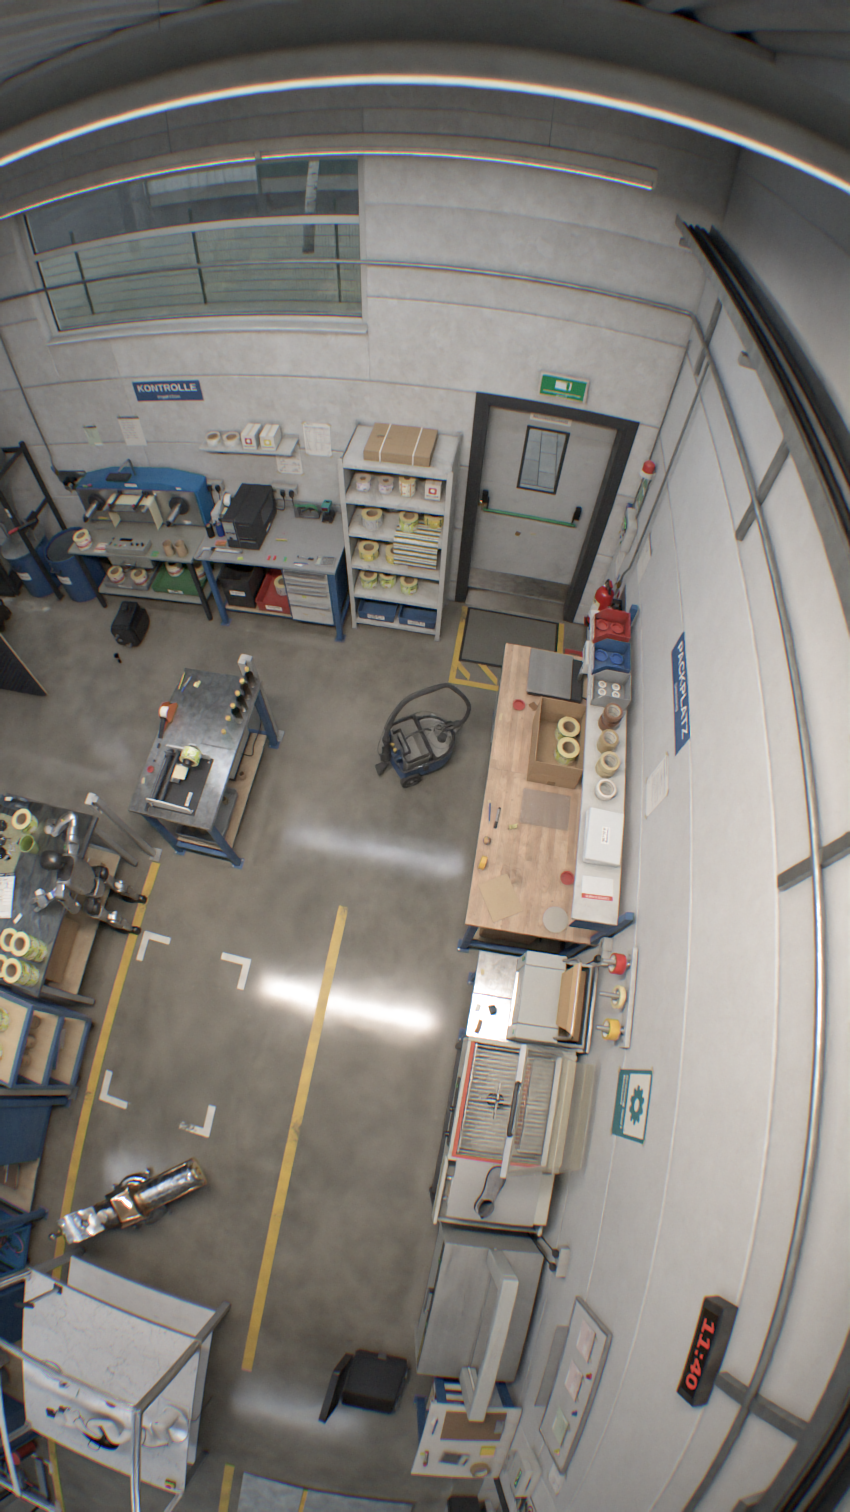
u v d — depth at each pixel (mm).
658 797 2818
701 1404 901
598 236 2570
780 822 1640
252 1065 3783
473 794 4717
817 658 1543
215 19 182
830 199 1178
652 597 3418
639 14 1070
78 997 3667
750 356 1500
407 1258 3224
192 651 5282
